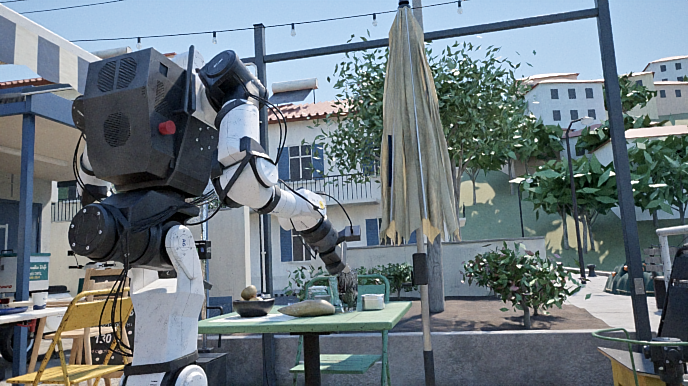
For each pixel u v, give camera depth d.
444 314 5.554
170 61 1.234
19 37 2.691
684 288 2.832
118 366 2.567
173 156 1.210
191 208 1.303
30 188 4.514
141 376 1.194
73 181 8.331
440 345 3.528
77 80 3.077
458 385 3.470
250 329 1.573
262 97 1.291
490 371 3.438
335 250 1.407
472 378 3.457
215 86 1.202
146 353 1.213
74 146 6.153
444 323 4.498
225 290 8.695
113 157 1.189
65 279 9.396
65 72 2.986
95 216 1.080
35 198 7.951
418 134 2.860
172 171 1.208
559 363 3.353
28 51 2.742
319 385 1.843
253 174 1.096
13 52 2.649
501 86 6.352
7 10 2.632
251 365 3.801
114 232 1.079
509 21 3.609
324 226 1.364
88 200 1.474
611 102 3.385
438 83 5.720
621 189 3.306
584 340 3.338
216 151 1.145
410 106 2.881
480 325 4.363
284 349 3.762
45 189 8.157
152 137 1.152
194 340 1.284
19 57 2.683
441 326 4.373
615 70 3.405
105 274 3.808
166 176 1.211
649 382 2.058
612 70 3.409
